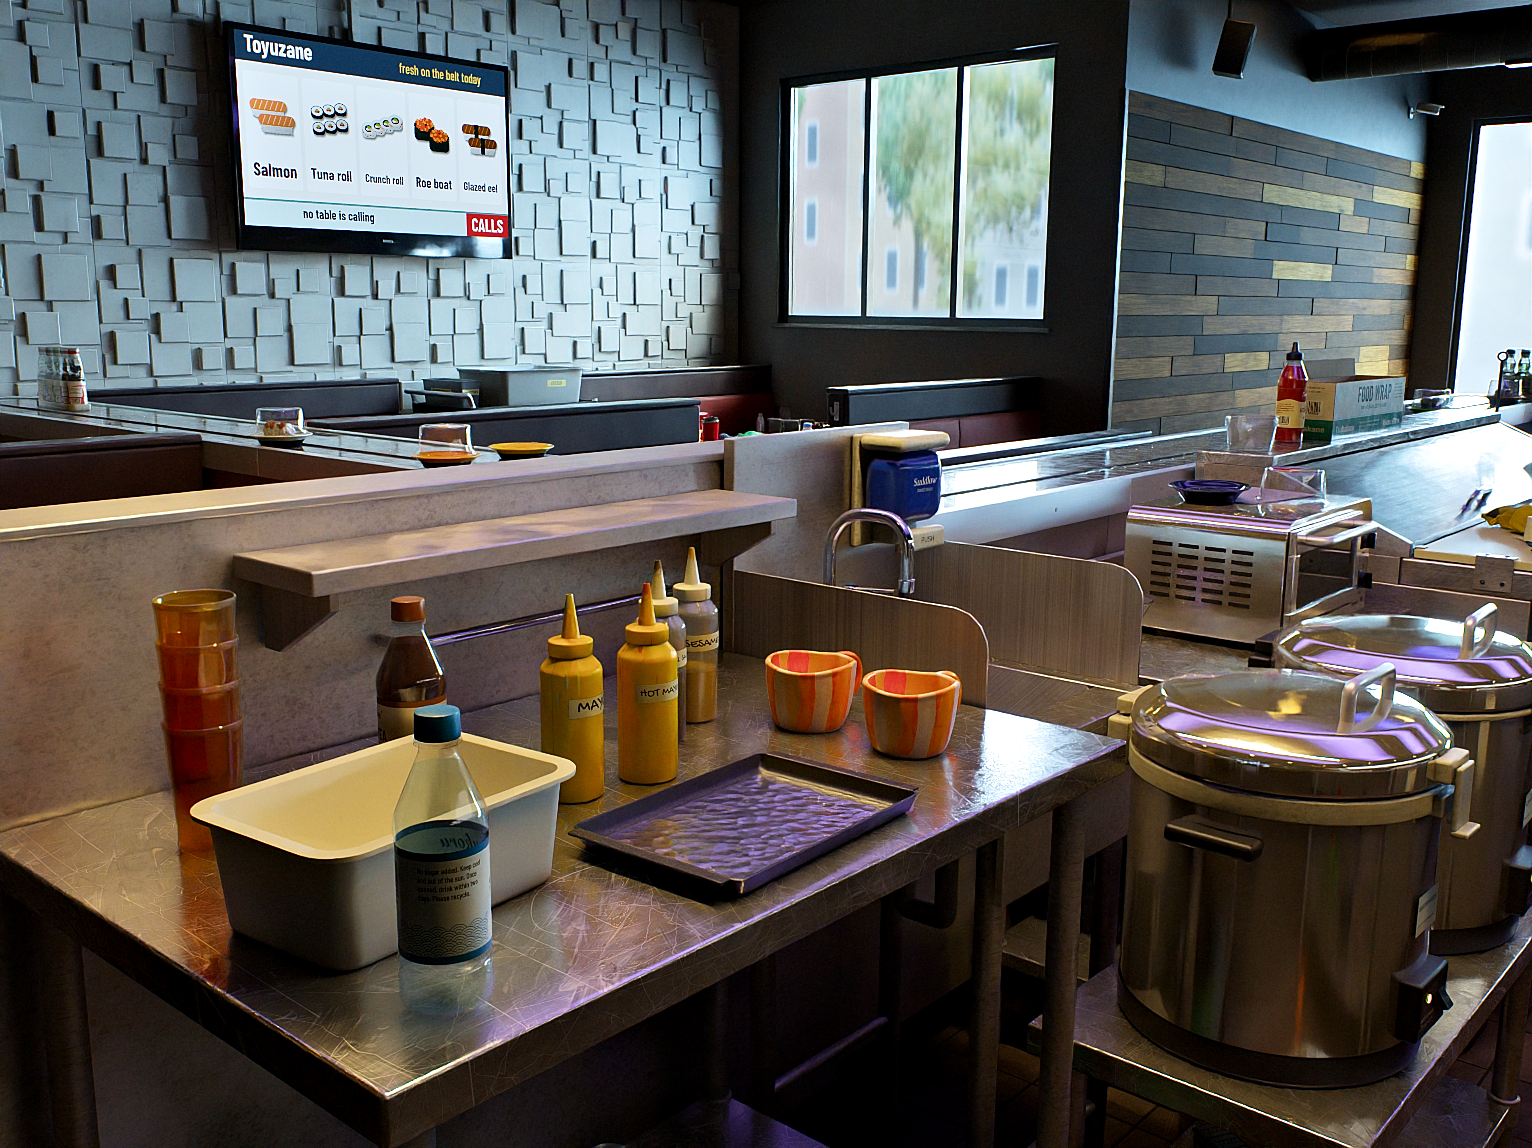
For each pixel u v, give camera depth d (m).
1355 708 1.624
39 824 1.323
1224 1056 1.667
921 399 6.082
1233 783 1.605
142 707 1.398
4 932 1.326
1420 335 9.786
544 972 1.039
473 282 6.612
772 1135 1.993
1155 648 2.522
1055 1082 1.665
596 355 7.258
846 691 1.620
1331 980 1.617
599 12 6.973
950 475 2.996
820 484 2.121
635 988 1.036
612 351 7.346
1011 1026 2.798
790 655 1.688
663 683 1.428
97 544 1.343
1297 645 2.067
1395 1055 1.665
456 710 0.952
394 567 1.416
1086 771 1.539
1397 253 9.377
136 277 5.424
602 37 6.996
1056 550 2.772
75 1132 1.334
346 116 5.894
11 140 5.036
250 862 1.059
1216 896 1.645
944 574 2.265
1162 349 6.954
